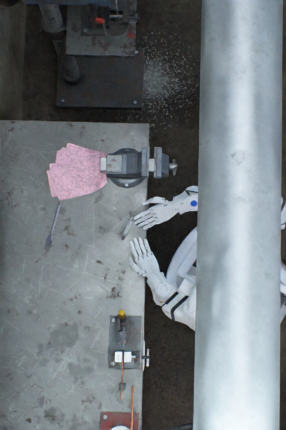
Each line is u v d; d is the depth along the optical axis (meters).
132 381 3.401
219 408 1.362
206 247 1.415
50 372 3.408
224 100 1.420
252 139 1.403
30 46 4.492
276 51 1.448
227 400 1.358
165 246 4.364
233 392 1.356
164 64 4.474
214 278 1.392
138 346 3.403
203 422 1.382
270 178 1.411
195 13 4.505
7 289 3.448
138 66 4.423
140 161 3.348
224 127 1.414
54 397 3.397
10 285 3.450
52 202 3.487
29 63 4.482
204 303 1.406
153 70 4.471
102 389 3.399
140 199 3.485
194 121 4.438
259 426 1.357
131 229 3.471
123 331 3.371
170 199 4.392
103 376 3.405
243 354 1.363
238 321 1.369
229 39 1.428
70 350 3.418
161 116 4.443
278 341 1.405
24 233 3.474
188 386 4.282
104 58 4.430
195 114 4.442
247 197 1.392
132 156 3.385
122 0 3.552
